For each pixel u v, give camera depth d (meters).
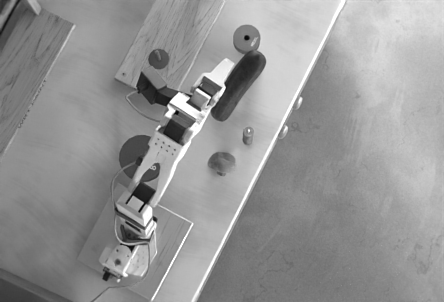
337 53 2.647
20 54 1.730
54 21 1.740
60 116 1.724
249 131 1.601
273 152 2.600
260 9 1.756
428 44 2.649
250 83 1.696
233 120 1.720
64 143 1.715
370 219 2.566
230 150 1.711
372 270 2.542
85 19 1.755
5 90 1.718
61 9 1.759
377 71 2.637
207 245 1.681
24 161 1.710
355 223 2.564
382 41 2.652
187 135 1.368
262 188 2.583
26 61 1.727
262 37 1.747
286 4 1.757
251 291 2.535
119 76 1.717
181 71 1.718
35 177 1.705
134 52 1.725
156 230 1.672
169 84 1.714
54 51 1.730
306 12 1.754
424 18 2.663
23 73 1.723
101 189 1.700
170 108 1.390
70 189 1.700
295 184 2.584
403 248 2.552
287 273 2.543
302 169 2.591
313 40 1.745
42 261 1.678
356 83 2.631
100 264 1.663
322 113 2.617
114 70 1.738
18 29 1.738
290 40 1.745
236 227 2.565
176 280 1.671
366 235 2.559
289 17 1.753
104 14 1.756
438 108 2.618
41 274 1.675
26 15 1.742
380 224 2.564
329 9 1.755
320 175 2.588
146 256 1.650
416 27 2.658
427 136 2.604
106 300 1.666
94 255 1.665
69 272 1.675
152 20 1.735
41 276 1.674
